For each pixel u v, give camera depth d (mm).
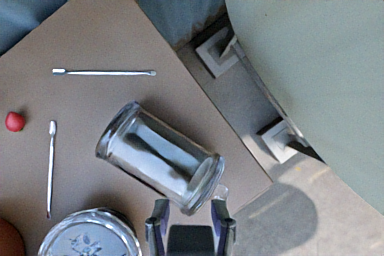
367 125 263
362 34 188
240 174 357
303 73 316
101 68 354
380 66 192
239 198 359
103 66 354
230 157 356
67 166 365
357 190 444
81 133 361
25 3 334
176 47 1073
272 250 1179
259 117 1144
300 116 442
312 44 256
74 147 363
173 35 889
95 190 366
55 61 356
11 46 385
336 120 322
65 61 356
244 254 1185
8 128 343
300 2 231
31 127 363
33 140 364
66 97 359
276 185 1160
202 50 1042
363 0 169
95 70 355
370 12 170
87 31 352
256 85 1135
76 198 367
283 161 1059
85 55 354
